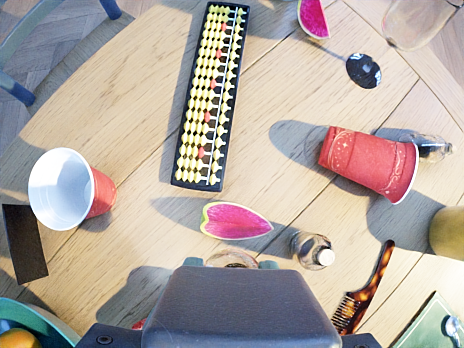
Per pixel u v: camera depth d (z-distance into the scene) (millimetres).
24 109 1140
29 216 344
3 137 1122
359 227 373
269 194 375
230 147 381
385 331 357
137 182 372
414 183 383
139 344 67
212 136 379
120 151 376
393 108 395
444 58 1235
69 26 1193
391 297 363
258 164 379
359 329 357
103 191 308
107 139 377
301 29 404
